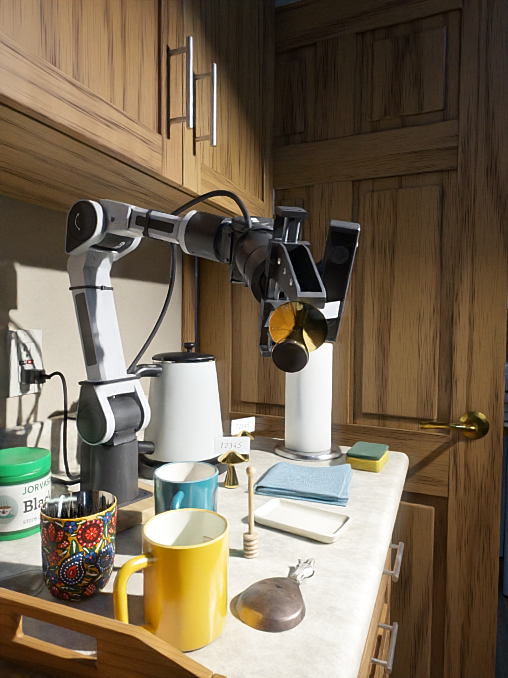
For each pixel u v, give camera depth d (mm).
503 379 1037
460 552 1086
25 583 503
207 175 774
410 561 1136
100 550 470
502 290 1031
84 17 515
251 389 1299
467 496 1075
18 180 678
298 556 567
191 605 399
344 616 453
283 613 440
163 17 644
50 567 460
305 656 399
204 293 1348
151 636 337
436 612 1123
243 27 909
